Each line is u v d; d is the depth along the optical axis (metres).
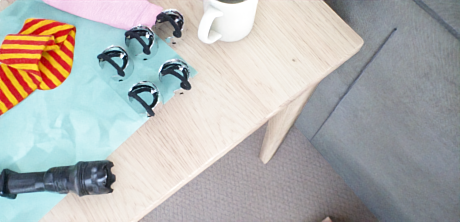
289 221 1.225
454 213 0.808
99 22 0.608
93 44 0.594
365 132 0.902
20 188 0.488
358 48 0.596
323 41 0.597
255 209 1.238
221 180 1.271
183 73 0.557
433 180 0.803
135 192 0.515
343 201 1.247
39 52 0.559
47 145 0.537
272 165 1.289
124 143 0.539
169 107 0.558
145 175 0.523
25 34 0.586
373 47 0.702
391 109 0.759
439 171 0.760
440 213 0.851
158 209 1.237
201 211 1.235
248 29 0.583
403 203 0.947
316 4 0.622
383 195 1.001
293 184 1.266
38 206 0.508
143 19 0.572
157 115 0.553
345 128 0.975
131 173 0.524
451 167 0.712
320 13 0.615
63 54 0.584
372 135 0.885
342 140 1.025
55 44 0.575
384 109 0.779
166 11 0.587
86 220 0.502
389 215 1.030
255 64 0.583
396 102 0.733
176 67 0.562
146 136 0.542
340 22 0.610
